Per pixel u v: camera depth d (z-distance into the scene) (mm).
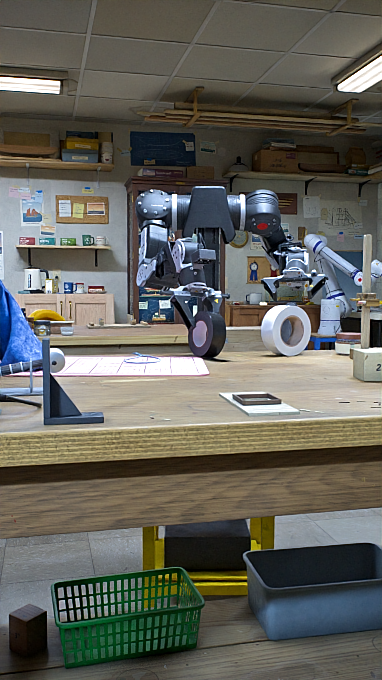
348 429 793
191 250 1503
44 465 759
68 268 5670
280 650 1306
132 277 5439
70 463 766
